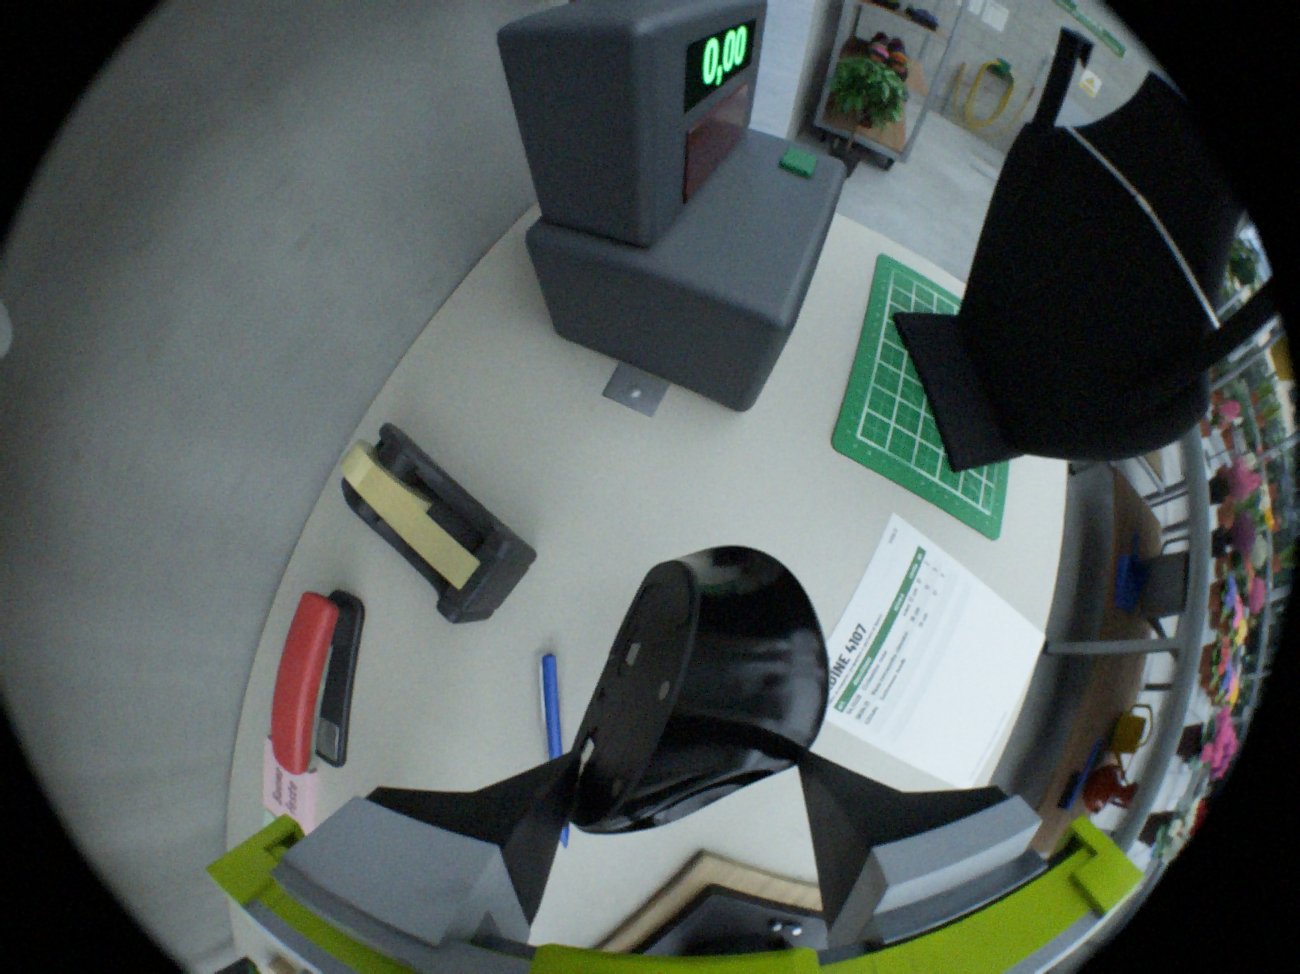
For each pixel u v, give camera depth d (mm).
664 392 285
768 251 189
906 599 238
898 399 277
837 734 215
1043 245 151
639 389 284
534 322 311
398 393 300
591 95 111
